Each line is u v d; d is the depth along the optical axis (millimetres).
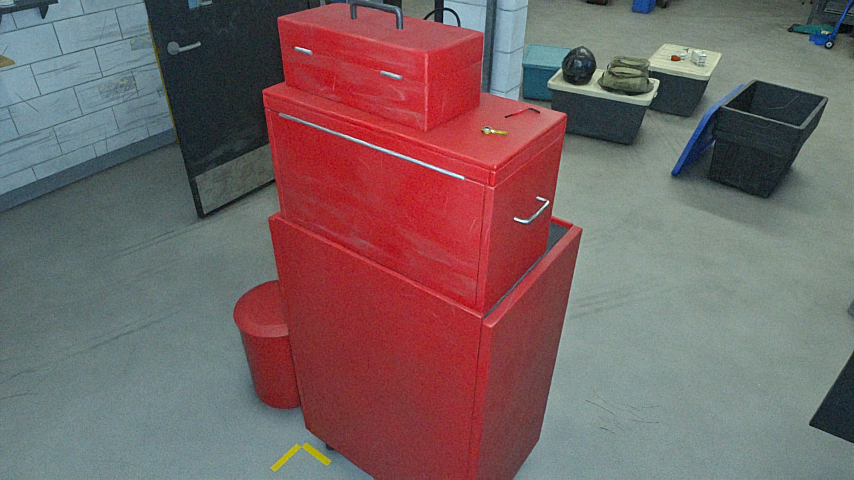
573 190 3650
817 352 2479
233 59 3123
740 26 7201
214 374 2361
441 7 2765
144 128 3995
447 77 1088
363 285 1367
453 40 1078
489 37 2690
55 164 3577
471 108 1202
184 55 2876
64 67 3420
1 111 3220
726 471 1999
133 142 3963
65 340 2509
